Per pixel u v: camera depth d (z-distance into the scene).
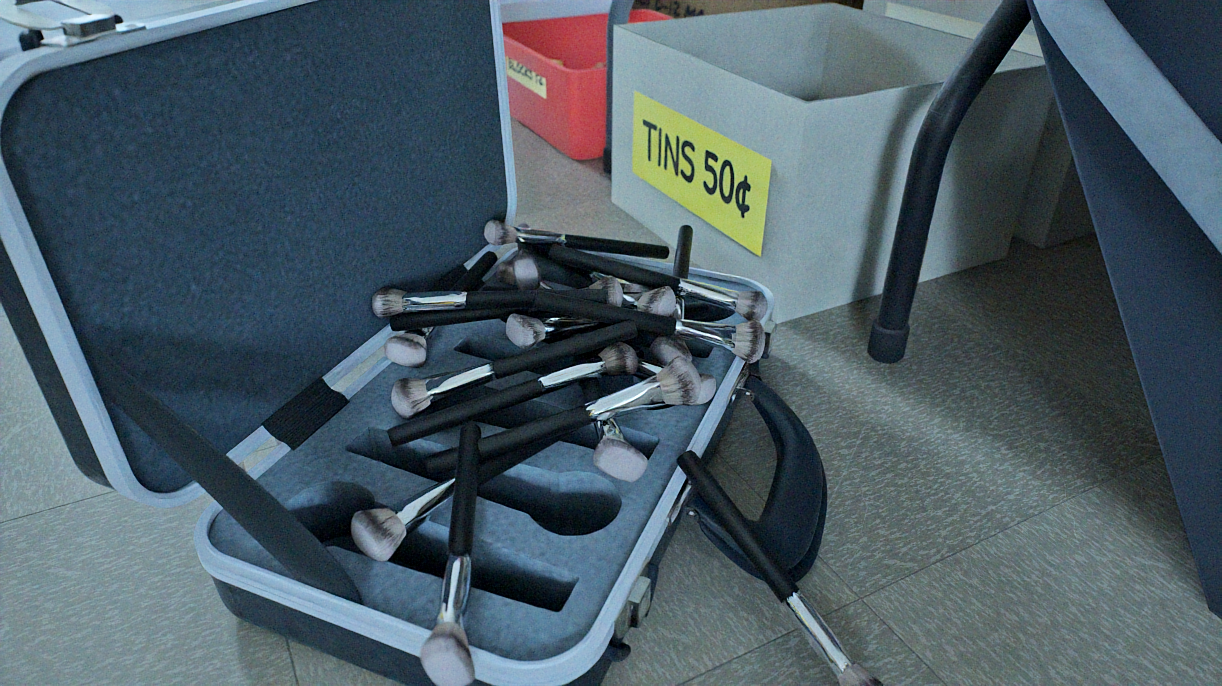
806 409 0.656
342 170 0.552
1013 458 0.608
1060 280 0.843
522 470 0.519
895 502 0.568
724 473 0.591
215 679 0.447
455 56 0.648
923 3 0.959
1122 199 0.475
